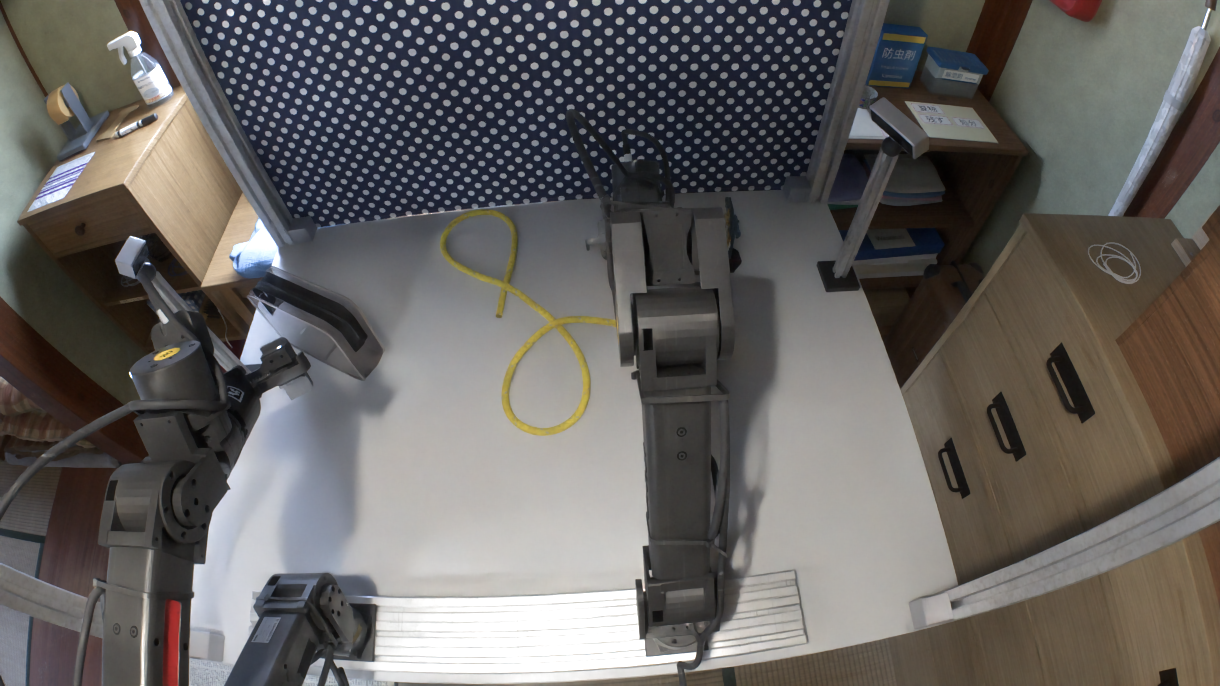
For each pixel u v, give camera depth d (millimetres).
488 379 802
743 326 848
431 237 961
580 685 1319
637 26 730
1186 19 621
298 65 705
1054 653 702
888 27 1140
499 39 727
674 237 426
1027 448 815
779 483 712
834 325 848
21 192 940
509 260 913
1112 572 600
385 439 750
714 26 736
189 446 342
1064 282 699
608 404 779
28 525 1442
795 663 1335
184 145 1102
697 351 410
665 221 421
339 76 735
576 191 989
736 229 819
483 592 638
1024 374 822
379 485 712
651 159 941
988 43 1245
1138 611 536
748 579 617
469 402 782
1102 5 832
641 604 491
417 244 953
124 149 967
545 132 875
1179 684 428
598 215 982
